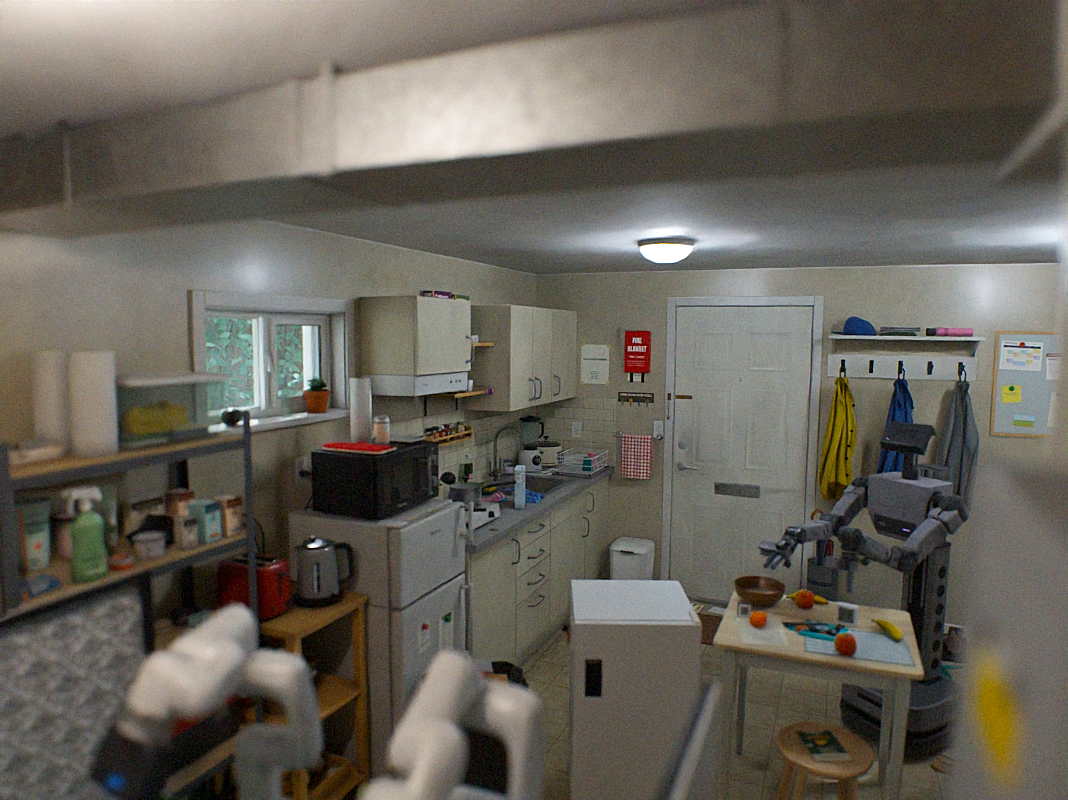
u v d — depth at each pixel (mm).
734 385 4671
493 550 3386
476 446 4409
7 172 1504
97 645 1486
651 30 924
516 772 1109
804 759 2272
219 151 1244
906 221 2616
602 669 2494
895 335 4082
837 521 3046
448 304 3410
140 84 1215
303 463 2974
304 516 2810
